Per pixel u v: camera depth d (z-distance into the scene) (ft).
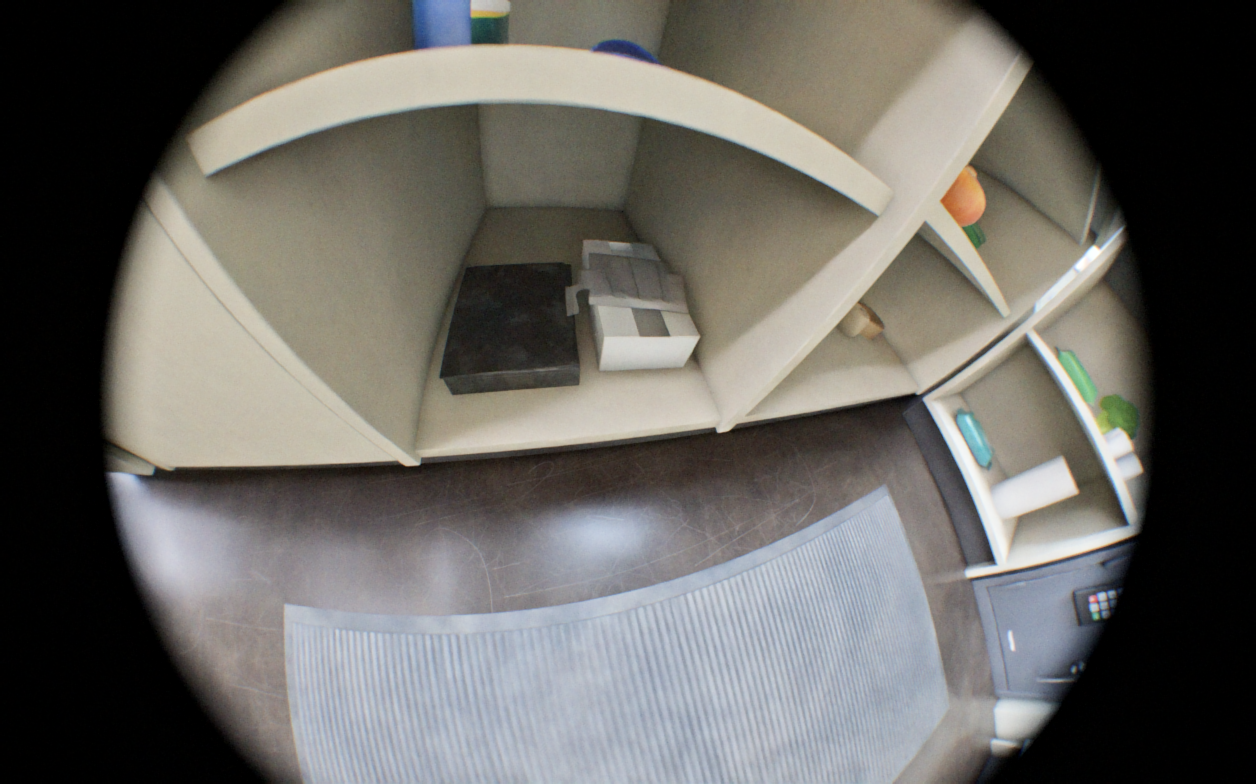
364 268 0.535
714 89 0.230
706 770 0.604
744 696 0.820
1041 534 0.843
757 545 1.263
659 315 1.451
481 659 0.763
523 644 0.838
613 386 1.143
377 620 0.722
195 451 0.372
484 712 0.641
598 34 0.969
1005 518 1.189
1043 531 0.845
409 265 0.794
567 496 1.237
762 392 0.923
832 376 1.532
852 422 1.918
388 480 1.060
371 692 0.538
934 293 1.587
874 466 1.717
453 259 1.262
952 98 0.166
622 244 1.451
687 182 1.166
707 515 1.312
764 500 1.411
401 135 0.548
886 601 1.123
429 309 1.003
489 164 1.600
